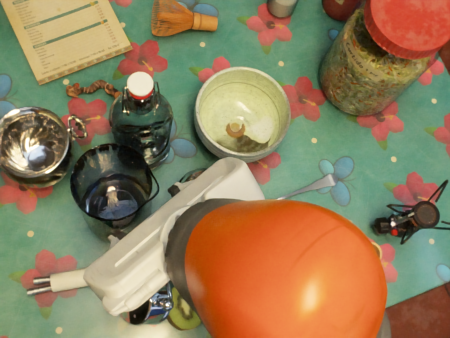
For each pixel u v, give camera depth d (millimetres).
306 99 886
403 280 824
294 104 881
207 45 891
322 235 350
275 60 899
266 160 849
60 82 842
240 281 354
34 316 745
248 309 342
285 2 887
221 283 368
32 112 729
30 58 842
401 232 815
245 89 836
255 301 341
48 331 742
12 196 786
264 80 805
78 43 861
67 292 759
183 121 850
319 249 343
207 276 387
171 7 881
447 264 839
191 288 421
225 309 359
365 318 352
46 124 779
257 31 909
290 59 903
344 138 876
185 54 881
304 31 921
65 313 751
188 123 850
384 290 374
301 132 869
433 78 927
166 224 536
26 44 848
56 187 797
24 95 829
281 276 340
